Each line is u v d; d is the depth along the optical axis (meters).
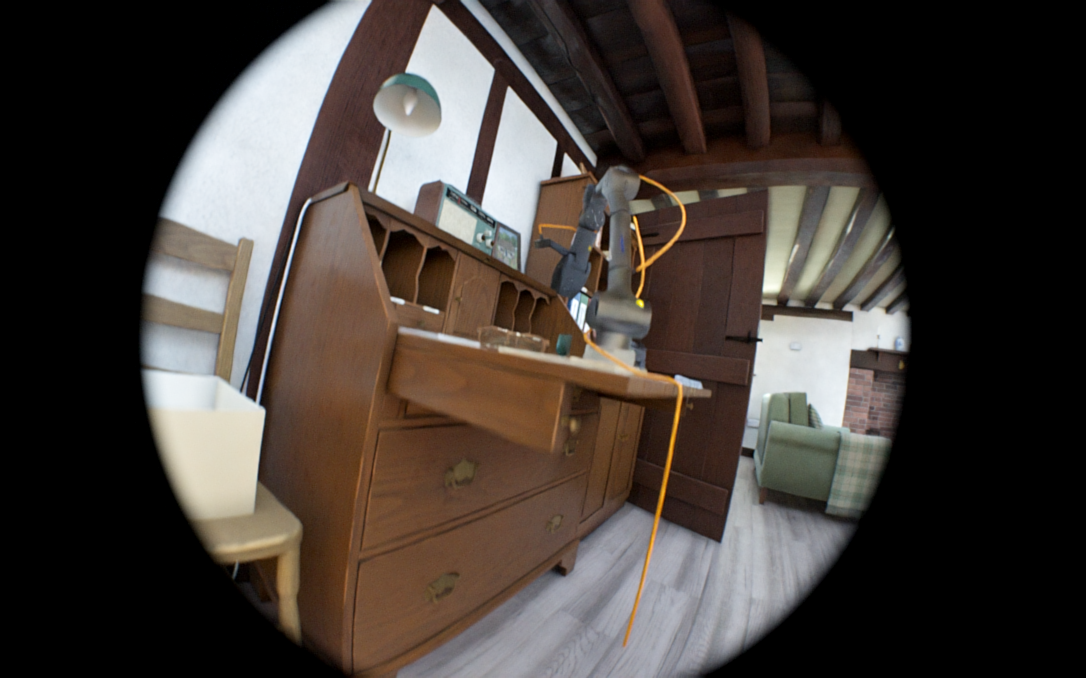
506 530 0.826
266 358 0.748
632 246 2.082
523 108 1.484
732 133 1.636
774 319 4.174
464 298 1.017
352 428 0.515
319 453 0.567
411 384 0.482
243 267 0.673
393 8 0.896
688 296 1.941
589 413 1.182
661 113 1.629
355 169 0.910
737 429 1.614
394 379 0.507
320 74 0.783
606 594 1.079
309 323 0.671
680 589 1.148
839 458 1.977
